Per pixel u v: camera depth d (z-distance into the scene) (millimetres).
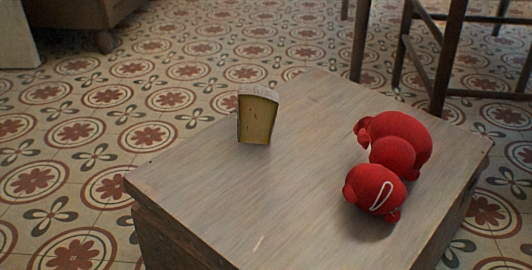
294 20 1870
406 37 1219
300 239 543
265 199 597
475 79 1392
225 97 1276
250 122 670
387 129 580
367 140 591
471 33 1751
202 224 554
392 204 543
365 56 1543
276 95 658
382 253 533
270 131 680
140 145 1063
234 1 2103
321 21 1862
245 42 1648
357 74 1269
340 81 890
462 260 769
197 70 1432
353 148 705
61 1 1429
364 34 1196
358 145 712
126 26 1789
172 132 1114
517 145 1076
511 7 2056
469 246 797
